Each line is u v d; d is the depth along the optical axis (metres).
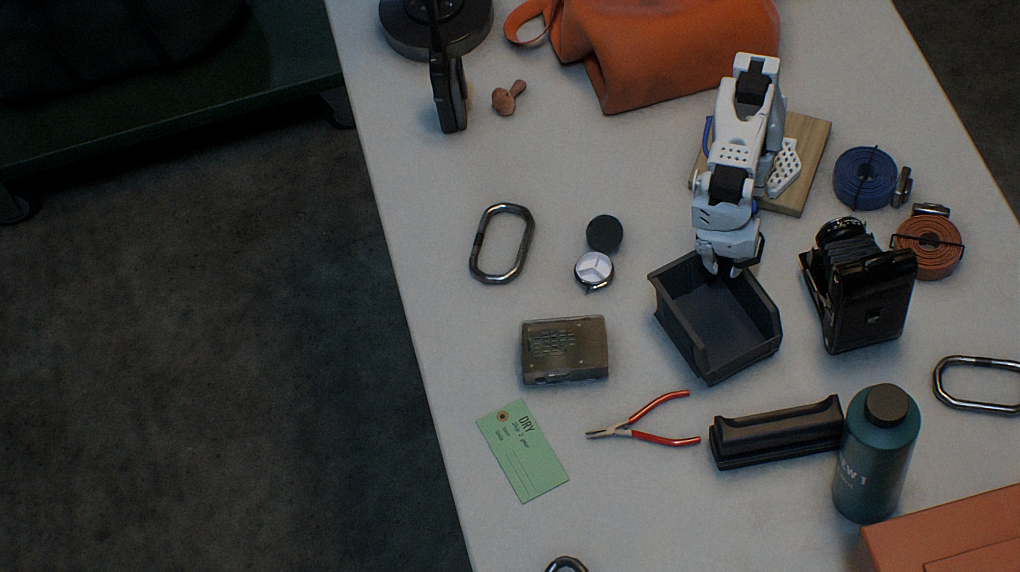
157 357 2.869
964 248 1.730
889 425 1.391
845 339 1.625
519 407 1.674
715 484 1.597
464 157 1.886
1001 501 1.280
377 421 2.738
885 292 1.559
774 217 1.784
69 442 2.782
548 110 1.915
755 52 1.883
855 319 1.593
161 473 2.724
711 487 1.595
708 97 1.899
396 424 2.730
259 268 2.962
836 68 1.904
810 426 1.562
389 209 1.853
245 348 2.859
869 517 1.534
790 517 1.565
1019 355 1.643
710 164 1.508
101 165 3.160
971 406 1.604
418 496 2.643
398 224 1.838
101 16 2.821
